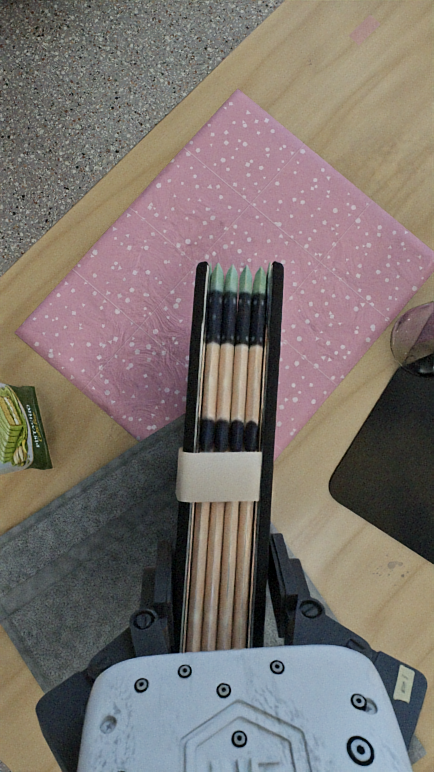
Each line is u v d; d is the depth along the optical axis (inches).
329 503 17.71
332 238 18.47
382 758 5.62
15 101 56.33
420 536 17.56
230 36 57.53
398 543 17.65
